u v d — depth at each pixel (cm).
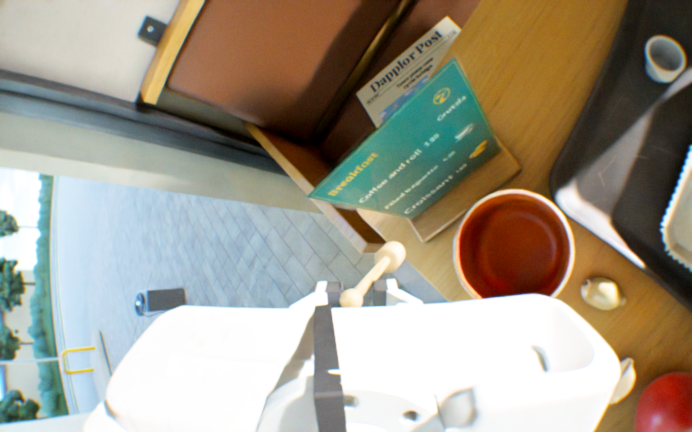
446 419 7.2
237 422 7.7
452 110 15.8
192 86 52.7
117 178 59.2
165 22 45.5
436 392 8.3
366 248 48.0
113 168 57.2
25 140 40.0
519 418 6.4
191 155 68.6
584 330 9.0
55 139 44.5
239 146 70.2
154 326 12.6
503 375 8.8
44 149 43.9
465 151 21.2
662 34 14.9
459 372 9.3
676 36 14.1
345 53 65.4
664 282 14.8
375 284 17.7
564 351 8.6
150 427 7.7
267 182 90.8
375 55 77.8
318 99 70.2
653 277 15.4
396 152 17.1
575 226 21.0
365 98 69.2
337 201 19.0
